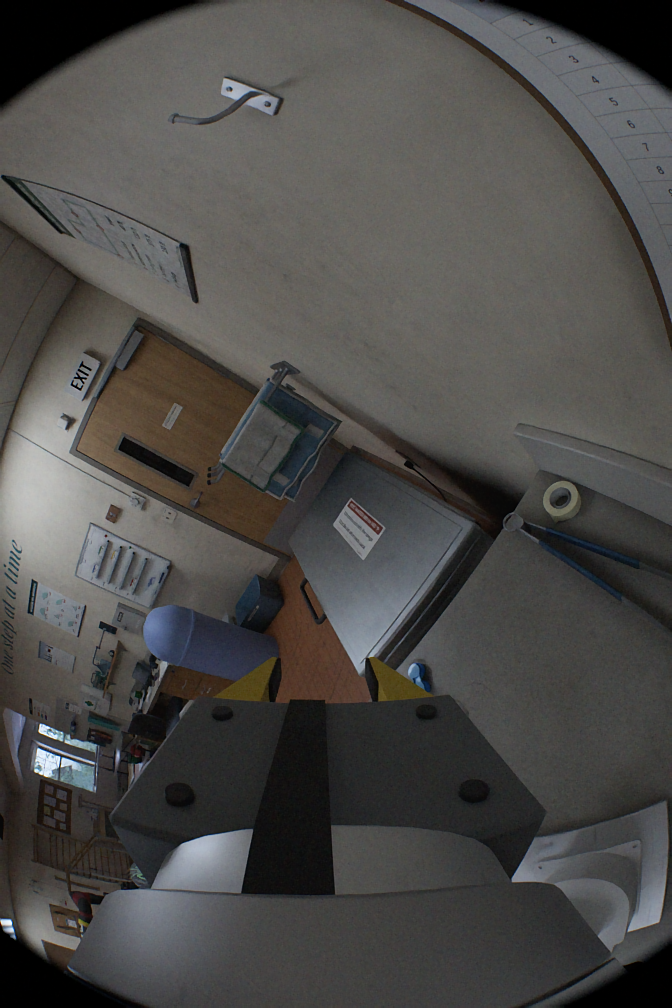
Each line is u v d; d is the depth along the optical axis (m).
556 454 0.379
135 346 1.877
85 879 1.962
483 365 0.346
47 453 1.889
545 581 0.394
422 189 0.146
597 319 0.162
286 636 2.545
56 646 2.425
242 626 2.742
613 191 0.059
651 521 0.298
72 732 2.675
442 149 0.102
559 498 0.425
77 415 1.916
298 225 0.257
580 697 0.285
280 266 0.376
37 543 2.074
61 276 1.259
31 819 2.312
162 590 2.709
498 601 0.440
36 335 1.425
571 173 0.072
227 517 2.700
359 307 0.391
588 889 0.093
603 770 0.213
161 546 2.568
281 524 2.908
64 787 3.667
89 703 2.651
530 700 0.333
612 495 0.346
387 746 0.066
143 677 2.806
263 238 0.312
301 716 0.076
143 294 1.106
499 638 0.411
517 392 0.349
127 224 0.373
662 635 0.237
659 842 0.096
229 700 0.086
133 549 2.461
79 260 0.862
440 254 0.208
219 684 2.618
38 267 0.961
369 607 0.741
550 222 0.115
